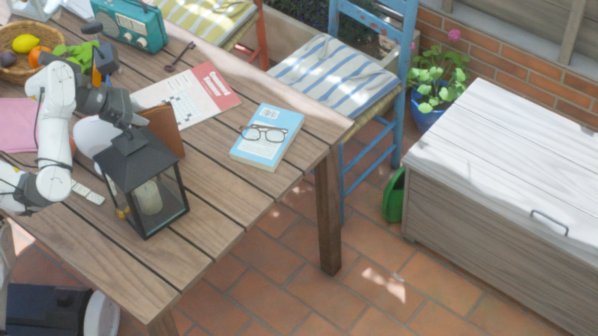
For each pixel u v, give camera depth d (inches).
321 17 120.29
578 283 89.64
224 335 101.49
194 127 85.44
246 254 109.41
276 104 86.98
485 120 99.04
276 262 108.24
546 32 109.28
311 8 121.23
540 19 108.52
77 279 108.44
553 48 108.90
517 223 88.70
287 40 126.17
